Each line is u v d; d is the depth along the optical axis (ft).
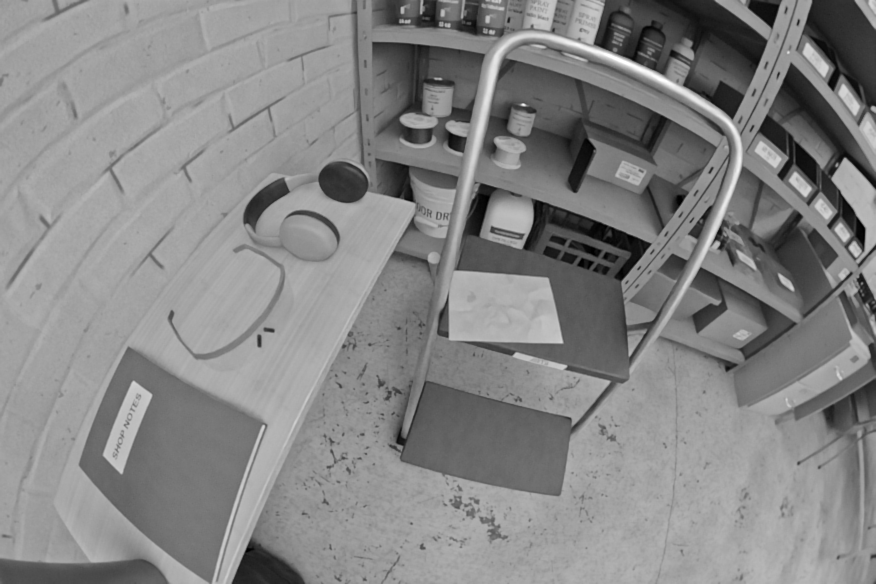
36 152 0.341
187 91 0.876
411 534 2.109
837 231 0.945
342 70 1.902
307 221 1.081
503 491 2.372
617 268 2.783
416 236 3.683
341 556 1.923
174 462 0.677
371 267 1.263
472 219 3.938
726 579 1.190
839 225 0.900
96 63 0.417
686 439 2.548
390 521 2.173
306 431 2.612
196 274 1.185
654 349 3.324
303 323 1.087
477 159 1.280
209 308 1.087
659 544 1.821
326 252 1.167
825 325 1.404
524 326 1.698
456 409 2.130
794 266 2.121
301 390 0.935
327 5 1.374
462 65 2.935
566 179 2.536
